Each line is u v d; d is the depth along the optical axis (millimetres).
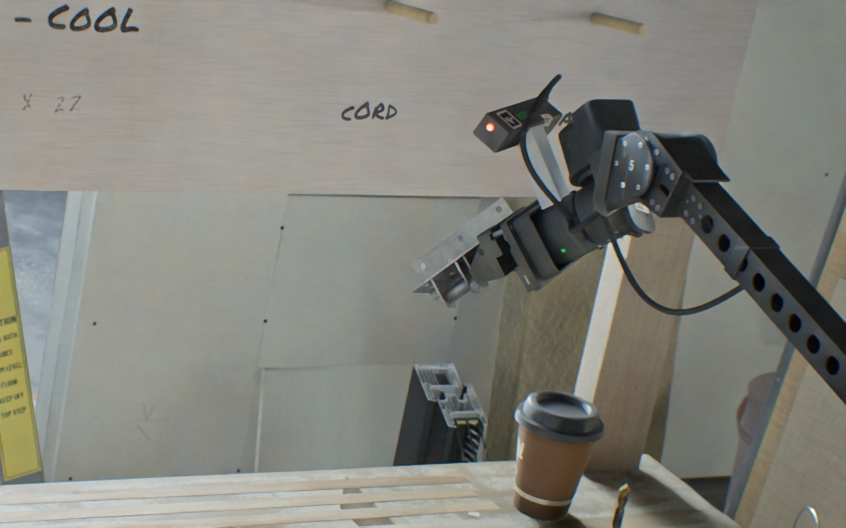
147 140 2292
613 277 2645
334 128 2380
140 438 4245
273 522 2360
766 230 4713
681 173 2038
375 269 4333
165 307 4166
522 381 4316
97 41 2230
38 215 5783
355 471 2610
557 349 4336
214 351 4245
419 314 4414
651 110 2547
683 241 2651
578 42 2472
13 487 2426
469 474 2655
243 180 2356
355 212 4267
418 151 2435
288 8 2306
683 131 2577
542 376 4334
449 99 2428
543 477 2546
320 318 4320
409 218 4323
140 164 2298
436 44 2396
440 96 2421
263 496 2507
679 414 4794
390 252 4333
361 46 2358
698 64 2552
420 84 2405
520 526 2545
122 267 4098
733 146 4595
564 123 2503
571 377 4364
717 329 4754
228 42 2291
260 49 2309
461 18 2397
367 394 4400
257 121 2338
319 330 4328
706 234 2033
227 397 4295
